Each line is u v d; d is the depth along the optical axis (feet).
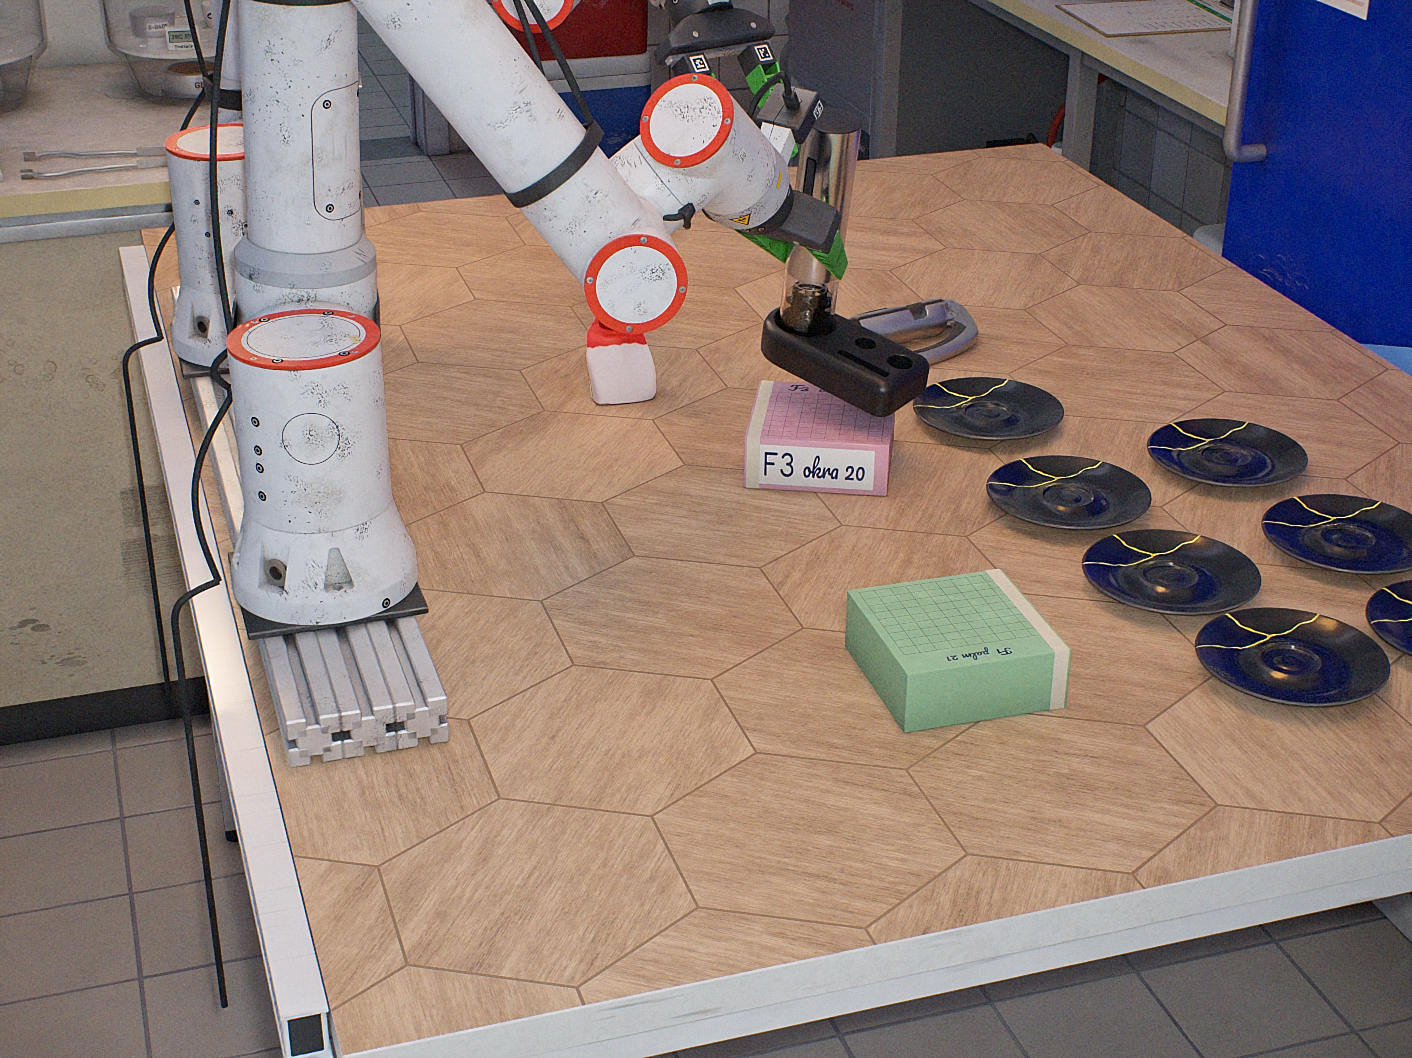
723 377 7.115
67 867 9.549
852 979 4.425
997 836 4.750
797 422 6.366
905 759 5.030
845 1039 8.528
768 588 5.788
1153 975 8.892
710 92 5.362
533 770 4.983
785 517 6.176
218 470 6.161
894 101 14.767
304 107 5.247
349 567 5.281
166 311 7.648
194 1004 8.707
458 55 4.820
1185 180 15.154
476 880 4.597
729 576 5.849
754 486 6.340
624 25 18.082
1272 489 6.354
